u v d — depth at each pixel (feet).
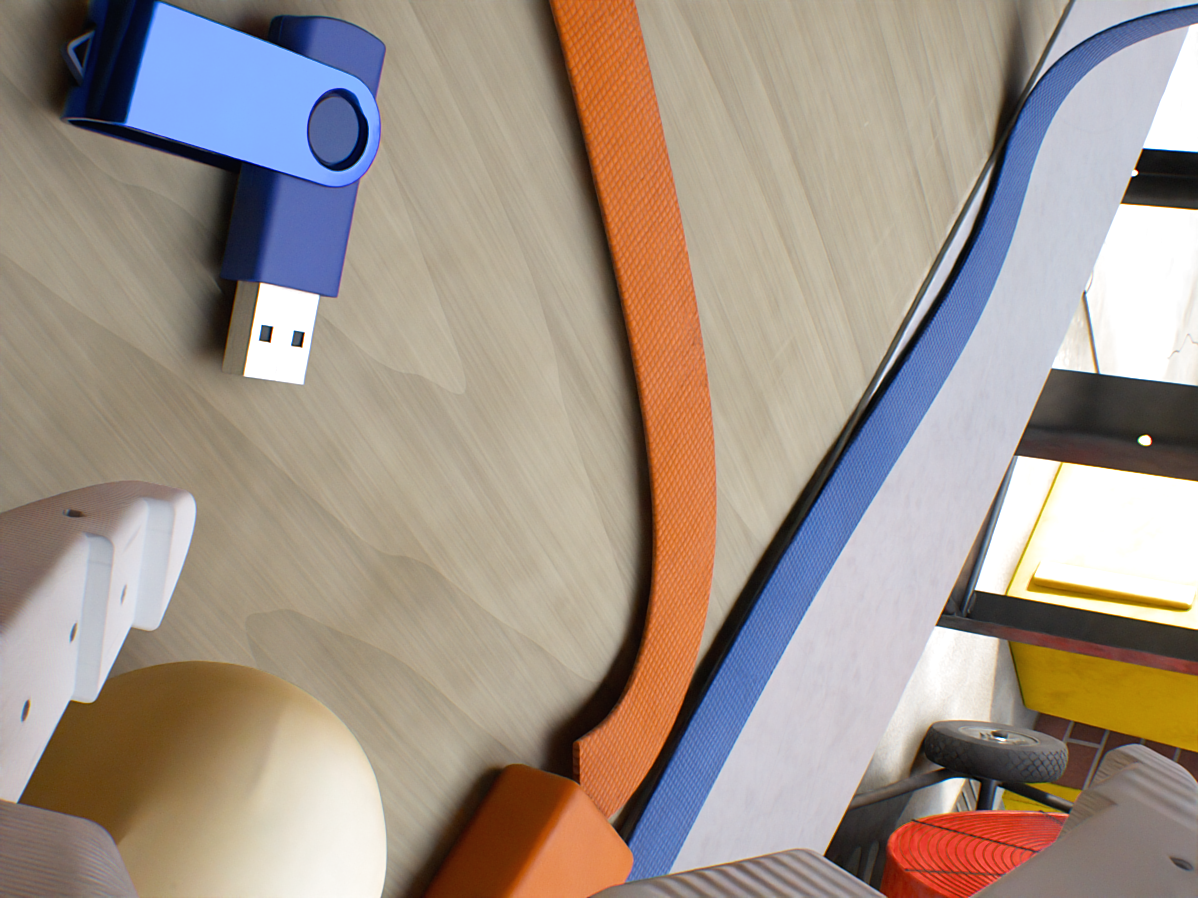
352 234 0.745
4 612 0.278
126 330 0.638
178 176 0.647
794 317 1.152
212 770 0.538
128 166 0.623
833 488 1.221
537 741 0.953
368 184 0.749
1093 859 0.288
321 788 0.558
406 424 0.803
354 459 0.773
